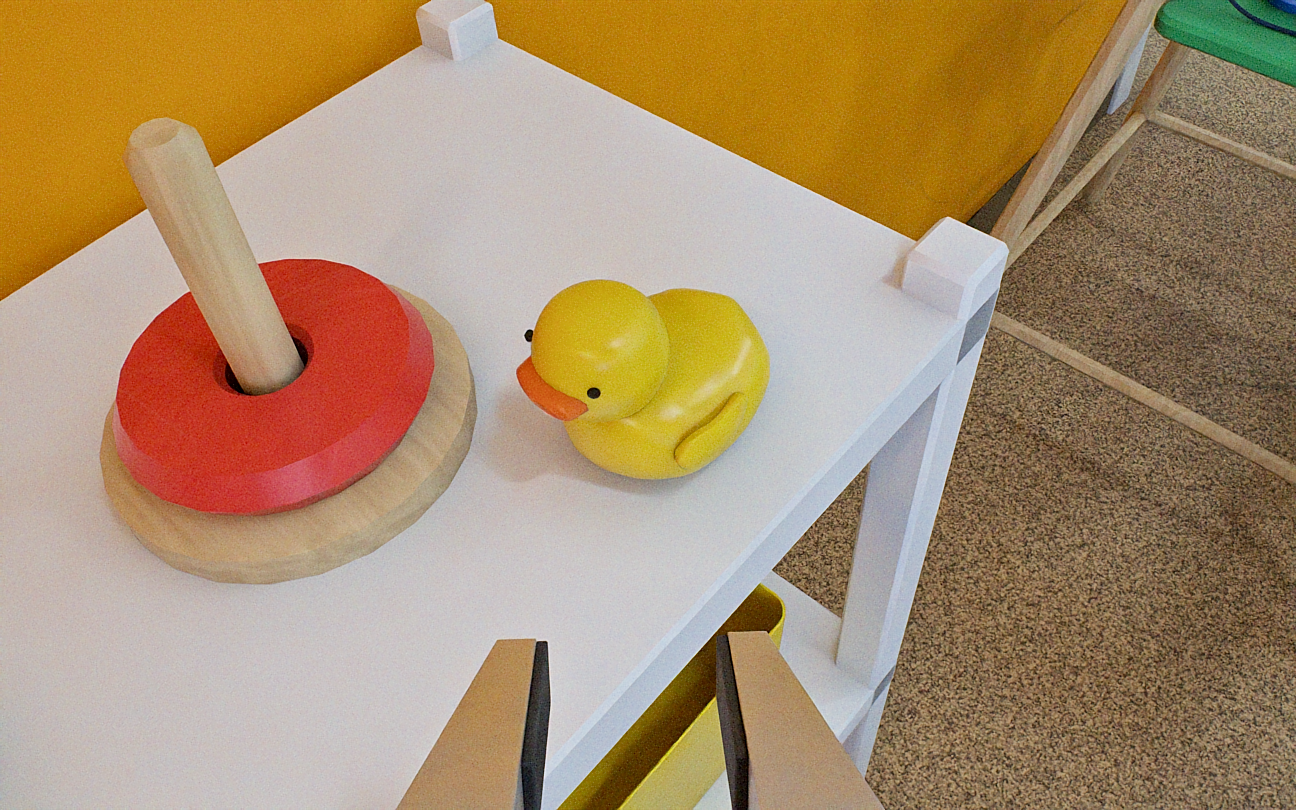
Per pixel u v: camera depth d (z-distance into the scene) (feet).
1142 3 2.923
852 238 1.442
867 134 3.517
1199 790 3.371
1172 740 3.483
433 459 1.169
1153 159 5.389
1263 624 3.731
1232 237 5.001
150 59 1.524
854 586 1.941
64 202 1.528
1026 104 4.604
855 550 1.864
